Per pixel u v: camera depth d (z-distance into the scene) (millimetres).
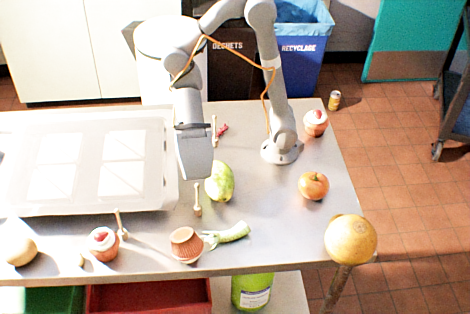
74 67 2514
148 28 2138
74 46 2419
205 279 1620
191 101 1066
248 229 1083
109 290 1669
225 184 1133
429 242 2194
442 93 2729
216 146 1304
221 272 1047
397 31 2820
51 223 1094
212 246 1074
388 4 2670
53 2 2219
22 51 2393
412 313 1925
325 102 2924
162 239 1081
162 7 2325
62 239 1063
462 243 2195
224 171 1166
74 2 2237
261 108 1437
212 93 2802
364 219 1010
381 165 2552
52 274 996
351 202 1187
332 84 3065
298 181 1178
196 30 1000
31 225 1086
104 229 1012
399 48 2918
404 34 2843
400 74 3077
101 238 987
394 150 2643
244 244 1082
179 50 1022
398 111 2900
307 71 2788
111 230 1034
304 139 1347
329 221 1141
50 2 2217
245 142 1326
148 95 2239
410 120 2843
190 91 1071
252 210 1155
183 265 1034
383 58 2958
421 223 2275
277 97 1135
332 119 2809
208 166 1036
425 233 2232
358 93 3010
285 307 1664
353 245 979
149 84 2179
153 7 2318
